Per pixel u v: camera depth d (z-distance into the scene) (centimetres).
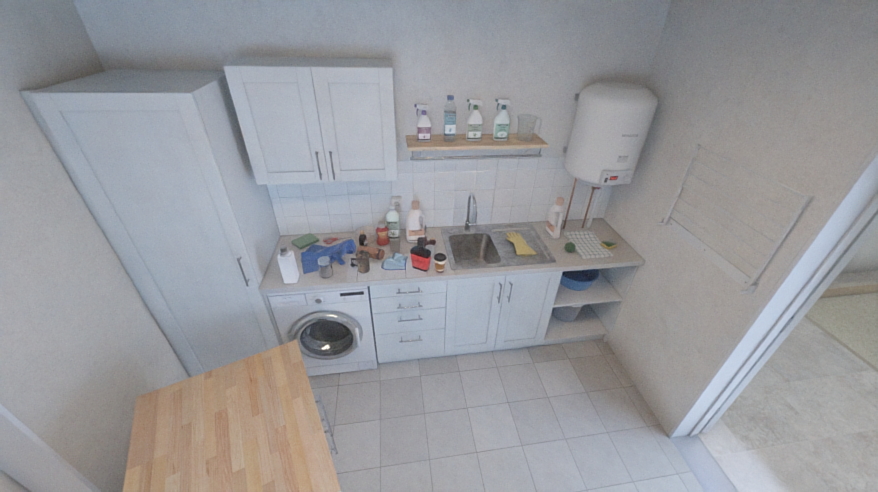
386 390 260.6
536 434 238.0
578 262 247.0
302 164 203.5
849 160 137.2
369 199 256.6
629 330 274.5
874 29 128.1
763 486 216.8
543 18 210.4
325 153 201.3
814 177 148.9
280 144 195.5
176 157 167.3
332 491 125.6
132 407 196.3
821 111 145.1
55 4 164.4
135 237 185.8
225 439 138.9
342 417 242.8
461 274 231.8
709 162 197.3
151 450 134.6
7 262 137.4
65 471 156.6
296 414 148.1
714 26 189.5
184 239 190.7
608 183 225.6
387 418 243.3
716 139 192.2
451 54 213.3
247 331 233.3
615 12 214.7
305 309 229.7
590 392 265.2
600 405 256.8
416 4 196.7
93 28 180.8
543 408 253.4
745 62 174.4
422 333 259.6
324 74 179.3
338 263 236.6
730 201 186.4
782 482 219.0
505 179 265.0
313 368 262.2
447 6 199.5
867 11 129.6
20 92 145.6
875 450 237.2
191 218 184.9
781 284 163.8
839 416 256.4
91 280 174.8
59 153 160.1
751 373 206.1
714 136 193.3
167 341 229.2
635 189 258.2
